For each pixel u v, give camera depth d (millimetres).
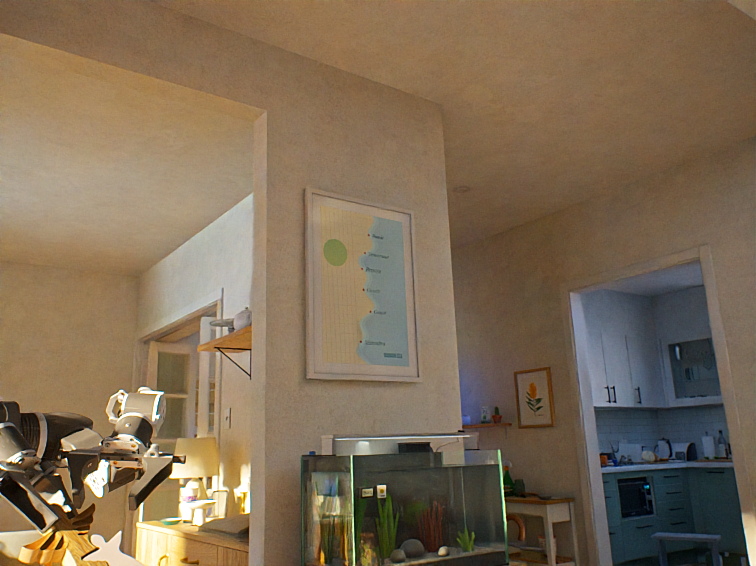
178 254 4943
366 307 2493
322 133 2589
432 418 2594
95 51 2128
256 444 2216
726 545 6077
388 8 2356
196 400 5682
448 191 4054
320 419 2305
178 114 3032
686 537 4444
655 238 3851
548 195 4180
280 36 2492
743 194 3473
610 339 6631
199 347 3694
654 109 3145
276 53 2545
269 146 2432
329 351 2356
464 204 4281
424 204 2824
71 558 817
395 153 2791
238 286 3978
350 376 2373
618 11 2422
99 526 5106
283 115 2499
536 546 4289
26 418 1289
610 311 6759
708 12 2450
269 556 2094
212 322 3595
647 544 5862
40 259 5130
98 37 2145
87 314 5392
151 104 2939
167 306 5011
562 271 4369
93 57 2120
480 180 3904
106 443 979
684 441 7088
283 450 2200
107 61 2144
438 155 2940
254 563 2130
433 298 2736
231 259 4113
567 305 4287
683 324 6916
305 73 2605
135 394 1075
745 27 2548
